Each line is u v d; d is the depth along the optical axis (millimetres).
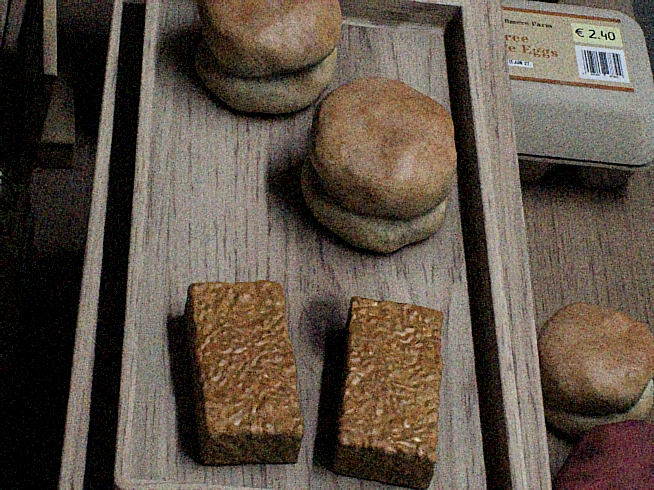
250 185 867
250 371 767
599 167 1172
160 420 769
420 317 800
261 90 885
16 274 970
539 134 1151
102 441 765
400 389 771
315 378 795
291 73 889
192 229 843
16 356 1041
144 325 801
